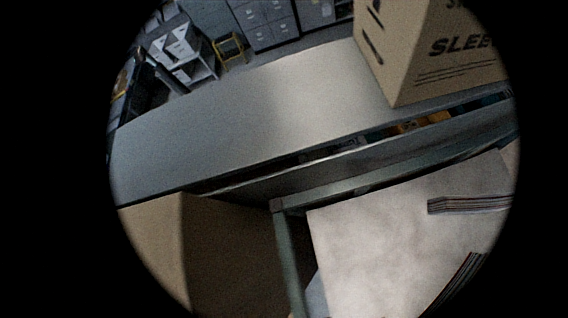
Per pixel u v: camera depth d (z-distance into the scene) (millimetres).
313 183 405
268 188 349
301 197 352
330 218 531
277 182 328
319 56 356
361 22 291
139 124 379
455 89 268
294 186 385
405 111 278
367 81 313
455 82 251
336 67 337
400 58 209
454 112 512
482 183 489
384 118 279
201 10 2390
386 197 528
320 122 296
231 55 2851
